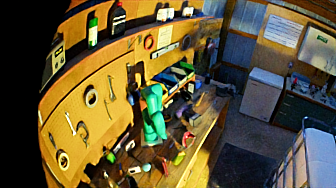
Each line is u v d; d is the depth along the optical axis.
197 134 1.402
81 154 0.546
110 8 0.462
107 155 0.813
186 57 1.845
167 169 1.053
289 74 3.170
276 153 2.743
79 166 0.526
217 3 2.285
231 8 2.601
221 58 3.341
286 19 2.553
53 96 0.230
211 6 2.158
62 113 0.336
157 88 0.958
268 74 3.019
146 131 1.116
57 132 0.291
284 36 2.759
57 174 0.247
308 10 2.451
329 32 2.512
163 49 1.265
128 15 0.664
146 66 1.157
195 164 1.890
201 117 1.579
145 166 0.939
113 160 0.863
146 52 1.077
